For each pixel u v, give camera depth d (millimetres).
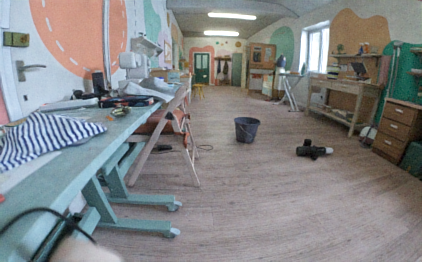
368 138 1732
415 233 496
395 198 823
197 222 854
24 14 372
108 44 1159
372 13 1567
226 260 622
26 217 91
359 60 2098
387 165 1266
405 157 1129
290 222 823
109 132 311
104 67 1185
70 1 626
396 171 1141
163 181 1215
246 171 1361
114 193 829
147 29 2193
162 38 3258
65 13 623
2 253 50
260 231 782
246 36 7734
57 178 156
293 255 614
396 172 1126
